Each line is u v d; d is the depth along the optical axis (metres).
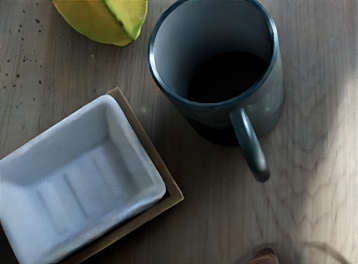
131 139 0.437
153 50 0.411
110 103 0.454
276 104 0.432
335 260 0.408
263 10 0.399
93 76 0.524
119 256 0.453
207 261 0.434
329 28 0.483
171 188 0.428
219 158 0.464
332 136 0.447
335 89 0.461
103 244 0.424
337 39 0.477
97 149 0.469
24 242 0.432
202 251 0.438
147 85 0.507
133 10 0.496
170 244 0.446
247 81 0.477
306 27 0.489
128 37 0.494
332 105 0.457
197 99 0.482
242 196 0.447
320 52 0.477
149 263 0.444
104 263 0.453
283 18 0.498
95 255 0.458
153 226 0.456
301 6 0.498
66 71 0.533
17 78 0.544
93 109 0.457
